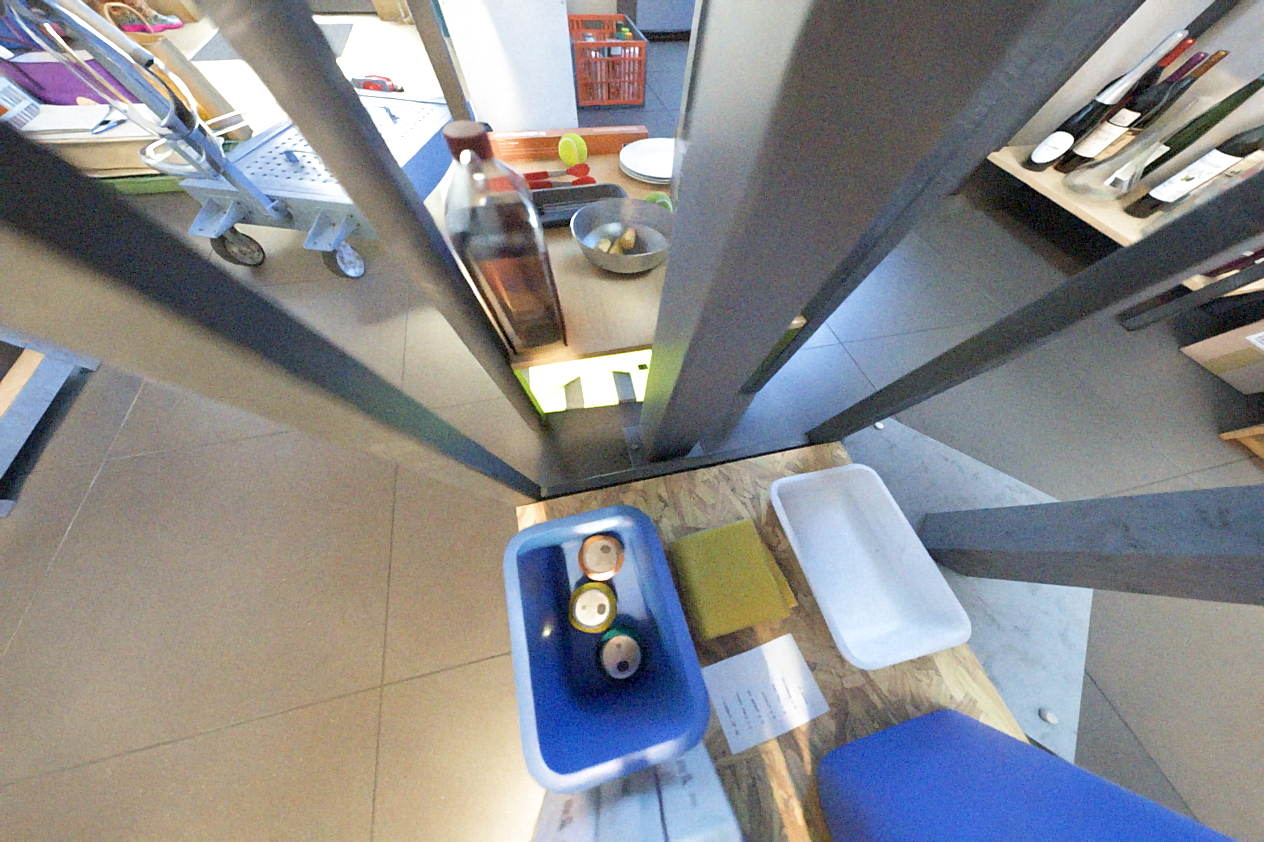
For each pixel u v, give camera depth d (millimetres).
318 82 183
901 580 502
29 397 682
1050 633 586
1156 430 818
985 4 113
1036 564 481
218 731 493
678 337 315
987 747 348
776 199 167
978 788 306
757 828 374
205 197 888
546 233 639
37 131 997
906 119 143
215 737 490
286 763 480
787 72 122
